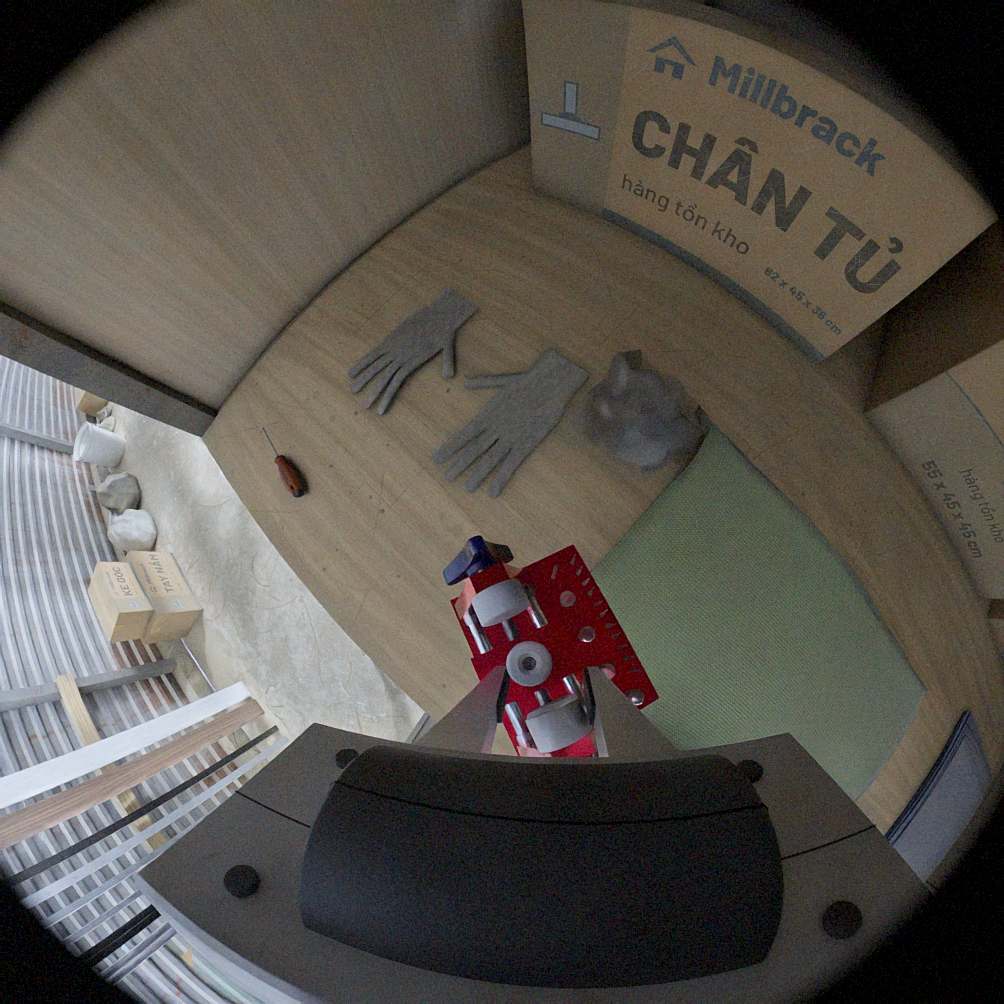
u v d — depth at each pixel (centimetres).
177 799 82.1
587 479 40.2
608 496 39.5
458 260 48.4
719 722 32.6
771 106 13.7
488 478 42.0
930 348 21.2
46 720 57.9
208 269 35.2
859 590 31.3
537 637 16.9
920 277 14.5
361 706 129.6
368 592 42.1
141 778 66.4
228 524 153.4
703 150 24.3
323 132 30.4
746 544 35.7
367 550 42.9
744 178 23.9
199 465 163.3
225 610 146.6
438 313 46.5
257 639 141.5
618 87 22.7
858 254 19.8
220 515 155.2
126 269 25.3
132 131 13.2
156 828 56.1
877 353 34.9
